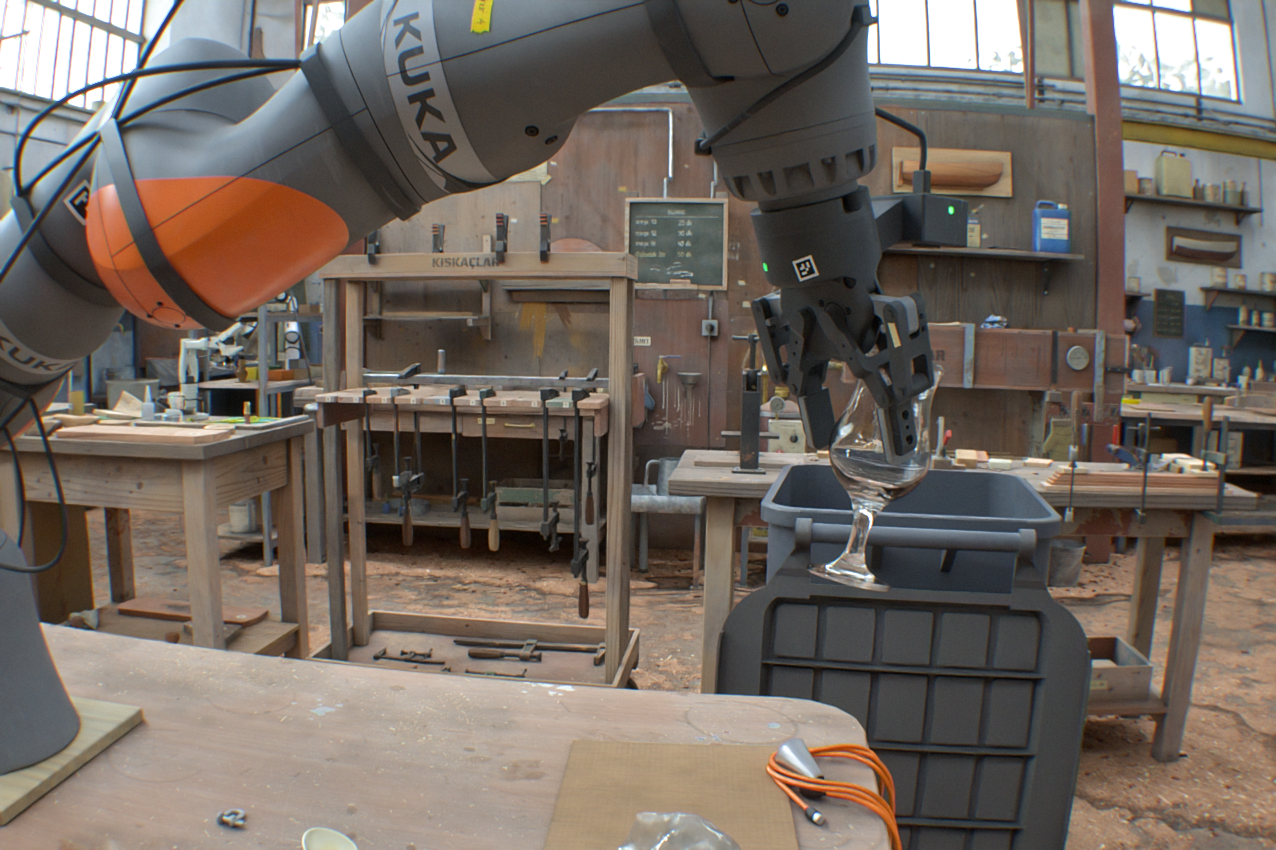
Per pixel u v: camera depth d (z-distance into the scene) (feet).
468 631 10.478
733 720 3.501
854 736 3.335
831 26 1.599
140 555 15.804
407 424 15.151
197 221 1.824
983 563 5.381
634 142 16.453
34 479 8.876
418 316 16.231
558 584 14.841
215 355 25.377
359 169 1.837
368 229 2.007
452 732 3.352
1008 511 6.962
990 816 5.192
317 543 15.518
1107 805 7.475
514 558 16.318
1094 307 15.582
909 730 5.313
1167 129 19.614
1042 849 5.058
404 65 1.763
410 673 3.922
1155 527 7.926
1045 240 15.028
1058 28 24.427
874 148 1.856
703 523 15.686
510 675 9.180
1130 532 7.968
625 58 1.651
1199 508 7.536
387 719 3.439
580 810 2.780
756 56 1.617
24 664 2.739
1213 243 23.699
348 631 9.938
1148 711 8.032
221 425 9.262
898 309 1.822
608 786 2.940
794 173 1.815
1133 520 7.953
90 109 20.674
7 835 2.306
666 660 11.616
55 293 2.178
